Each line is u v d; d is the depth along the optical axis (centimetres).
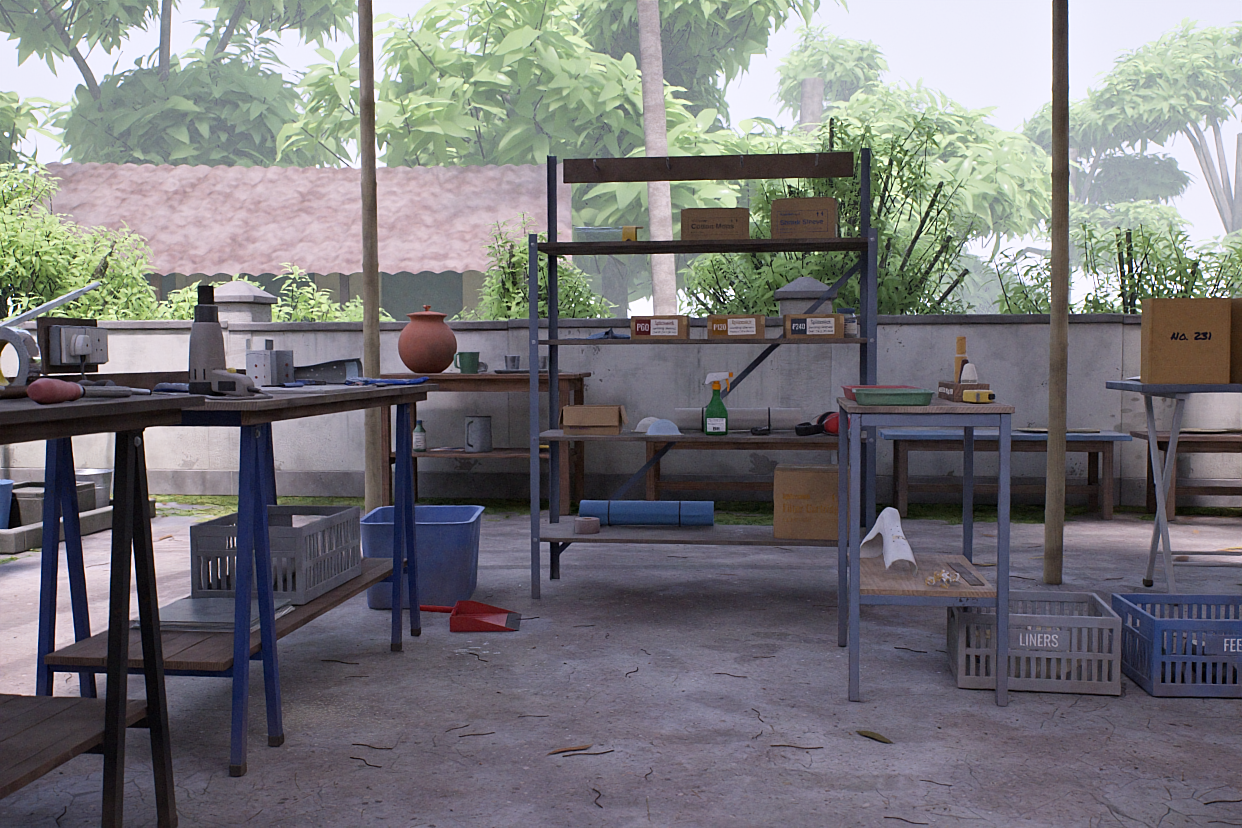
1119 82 3550.5
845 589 353.5
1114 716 286.6
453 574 407.5
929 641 361.3
